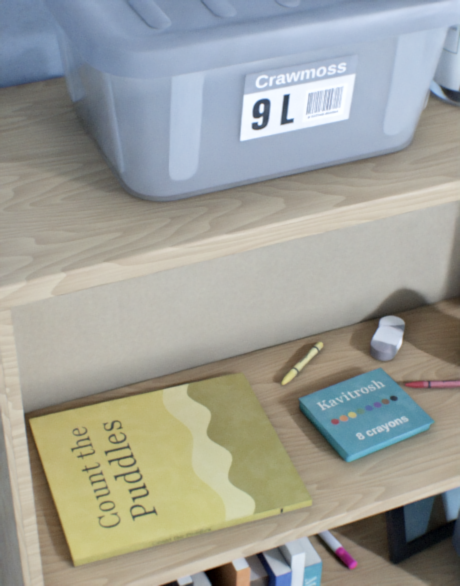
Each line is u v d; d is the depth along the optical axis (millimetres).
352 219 1008
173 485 1300
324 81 975
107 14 928
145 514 1266
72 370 1394
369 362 1482
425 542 1634
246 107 960
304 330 1514
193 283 1391
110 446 1345
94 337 1378
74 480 1303
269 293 1450
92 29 897
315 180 1030
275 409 1412
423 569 1616
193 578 1349
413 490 1314
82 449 1340
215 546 1246
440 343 1514
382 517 1688
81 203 995
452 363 1484
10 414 995
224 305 1431
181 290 1389
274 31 904
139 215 983
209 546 1246
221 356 1480
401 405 1398
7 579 1262
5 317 933
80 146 1067
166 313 1401
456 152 1072
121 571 1218
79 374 1402
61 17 944
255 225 974
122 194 1007
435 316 1557
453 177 1038
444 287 1574
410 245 1501
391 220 1462
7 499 1093
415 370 1472
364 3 943
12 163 1043
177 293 1390
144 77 885
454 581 1601
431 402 1427
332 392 1413
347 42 936
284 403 1421
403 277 1531
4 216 978
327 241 1438
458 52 1102
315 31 918
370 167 1049
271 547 1267
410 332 1530
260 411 1394
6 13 1128
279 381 1451
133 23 916
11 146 1065
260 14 933
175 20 922
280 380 1453
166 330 1417
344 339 1516
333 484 1319
